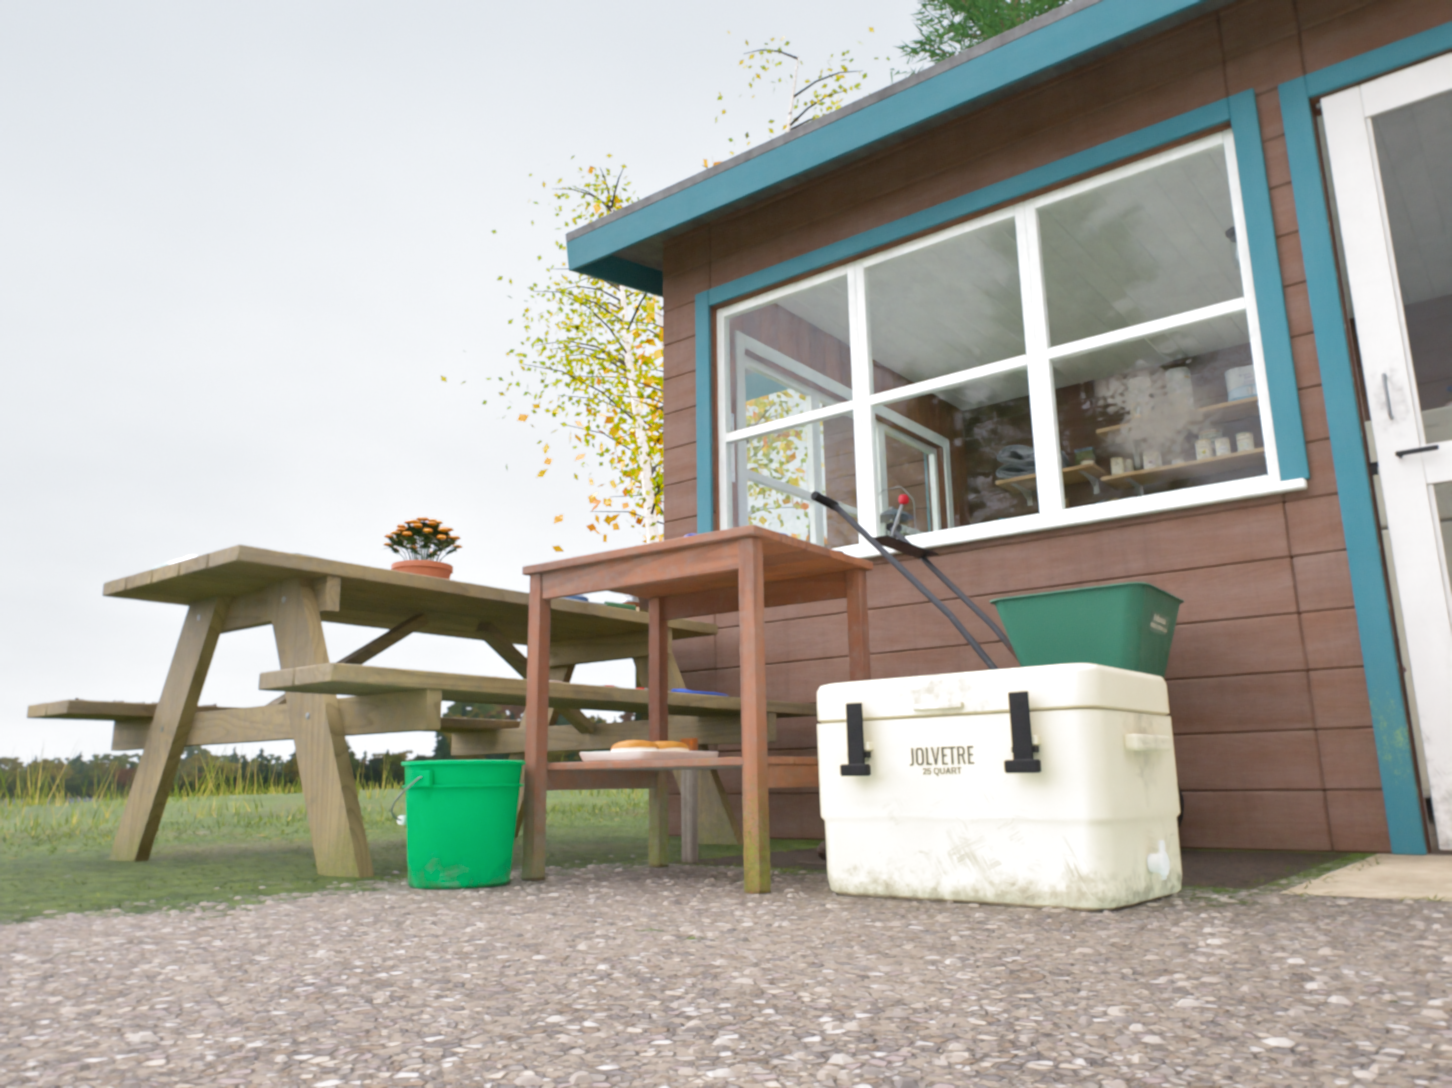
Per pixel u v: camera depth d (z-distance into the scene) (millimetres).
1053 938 1304
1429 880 1940
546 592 2325
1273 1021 847
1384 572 2721
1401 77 2869
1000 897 1642
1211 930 1339
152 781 3000
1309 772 2724
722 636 3979
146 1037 840
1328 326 2857
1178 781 2913
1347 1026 827
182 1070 747
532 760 2254
